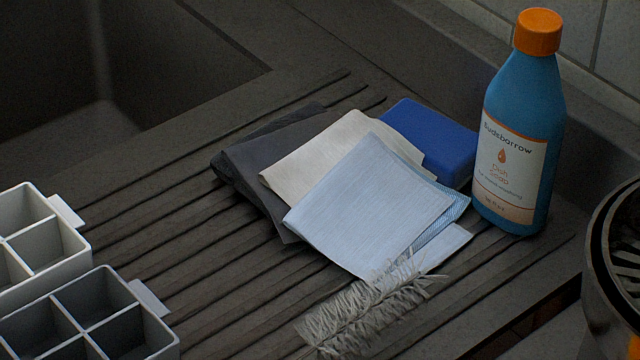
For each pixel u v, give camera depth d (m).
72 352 0.941
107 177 1.166
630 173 1.064
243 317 1.032
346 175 1.121
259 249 1.094
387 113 1.187
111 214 1.121
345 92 1.267
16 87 1.592
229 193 1.151
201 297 1.043
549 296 1.062
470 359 1.502
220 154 1.155
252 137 1.175
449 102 1.231
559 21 0.976
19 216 1.087
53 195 1.060
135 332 0.981
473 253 1.095
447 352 1.006
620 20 1.047
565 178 1.138
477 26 1.196
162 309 0.961
